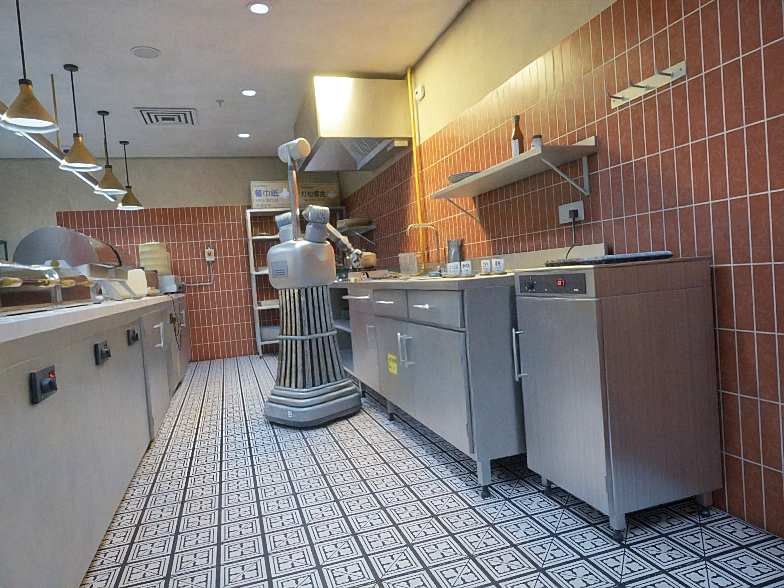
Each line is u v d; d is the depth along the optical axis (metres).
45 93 4.080
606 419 1.606
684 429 1.697
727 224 1.686
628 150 2.062
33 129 2.822
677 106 1.828
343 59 3.876
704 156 1.744
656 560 1.541
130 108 4.556
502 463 2.384
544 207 2.625
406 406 2.734
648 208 1.990
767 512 1.640
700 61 1.728
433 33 3.564
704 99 1.726
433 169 3.920
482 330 2.017
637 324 1.635
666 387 1.672
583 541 1.675
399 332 2.740
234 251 6.570
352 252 3.757
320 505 2.091
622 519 1.654
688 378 1.699
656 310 1.656
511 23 2.766
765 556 1.519
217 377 5.223
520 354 2.025
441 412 2.273
